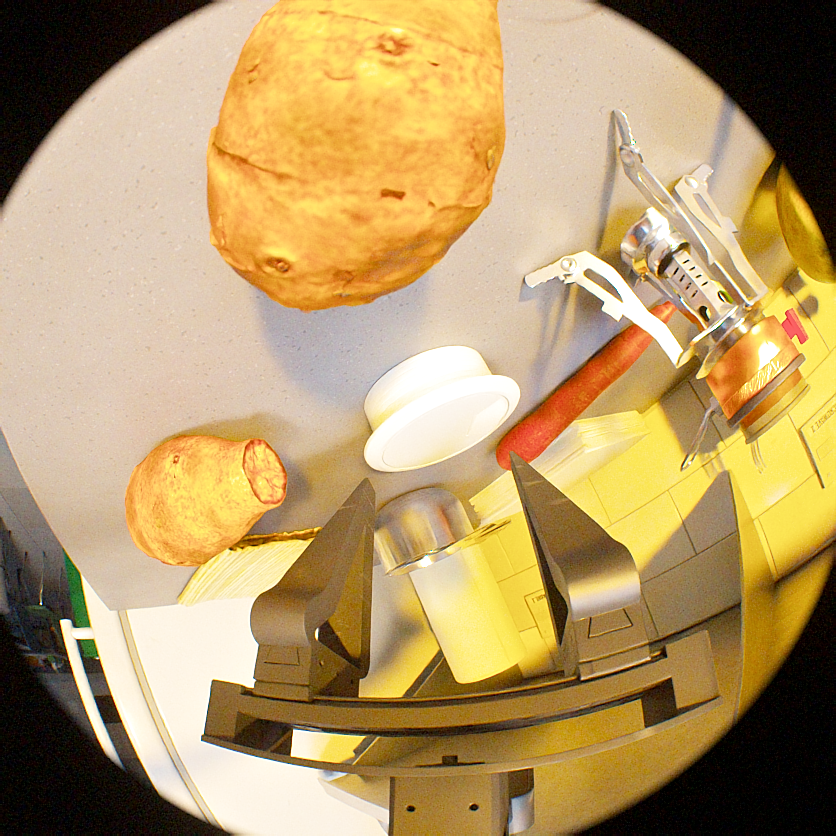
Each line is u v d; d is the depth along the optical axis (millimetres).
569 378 260
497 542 680
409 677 583
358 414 193
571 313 187
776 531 320
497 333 178
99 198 61
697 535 414
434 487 355
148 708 347
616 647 80
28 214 51
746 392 89
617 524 511
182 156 64
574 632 87
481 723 78
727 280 87
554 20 56
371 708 87
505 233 125
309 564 130
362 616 139
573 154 101
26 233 54
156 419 135
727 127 93
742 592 215
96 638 361
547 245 137
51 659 2261
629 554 90
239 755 368
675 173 117
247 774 352
